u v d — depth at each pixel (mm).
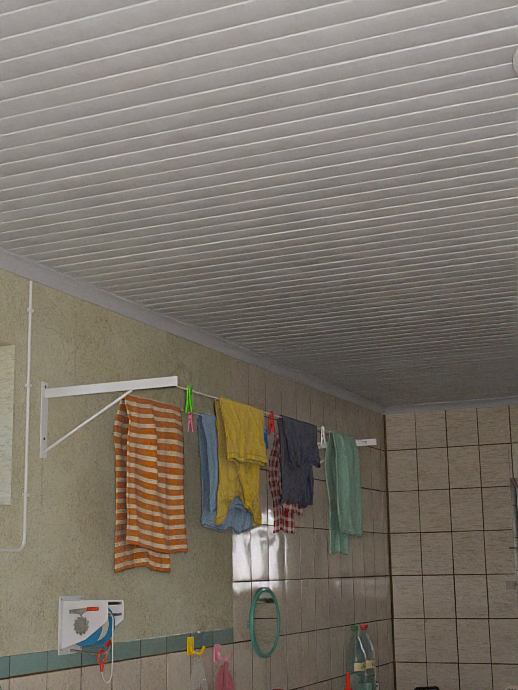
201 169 2235
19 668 2708
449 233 2694
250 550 3994
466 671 5213
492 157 2198
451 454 5427
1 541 2693
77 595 2959
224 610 3757
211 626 3659
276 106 1937
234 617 3821
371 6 1598
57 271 2965
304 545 4469
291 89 1869
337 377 4698
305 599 4423
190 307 3402
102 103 1912
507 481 5292
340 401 5035
